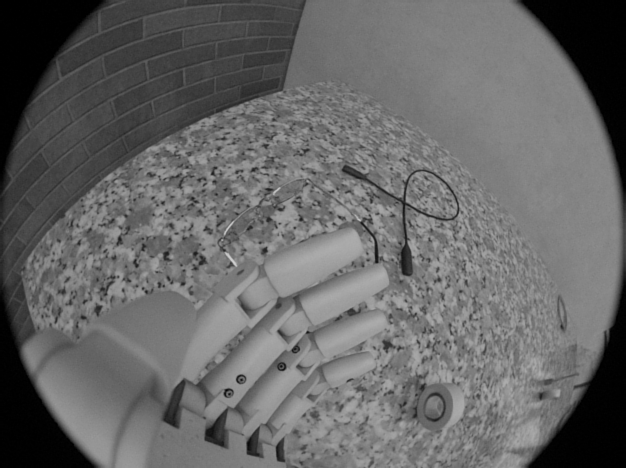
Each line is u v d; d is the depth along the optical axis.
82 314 0.127
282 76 0.846
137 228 0.192
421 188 0.358
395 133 0.443
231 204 0.240
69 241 0.151
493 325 0.254
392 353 0.201
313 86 0.468
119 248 0.175
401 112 0.697
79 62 0.161
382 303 0.228
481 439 0.150
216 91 0.640
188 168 0.249
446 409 0.136
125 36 0.221
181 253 0.196
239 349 0.063
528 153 0.451
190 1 0.270
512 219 0.460
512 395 0.193
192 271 0.191
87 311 0.131
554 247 0.517
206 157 0.265
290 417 0.072
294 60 0.779
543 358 0.249
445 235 0.315
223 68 0.578
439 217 0.327
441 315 0.239
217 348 0.053
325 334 0.080
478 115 0.513
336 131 0.373
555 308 0.355
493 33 0.275
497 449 0.135
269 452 0.054
